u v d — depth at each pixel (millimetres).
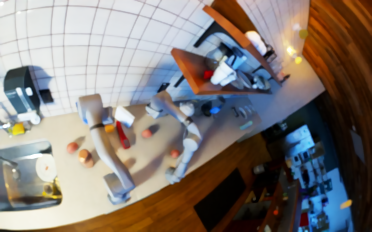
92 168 549
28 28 111
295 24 744
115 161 248
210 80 651
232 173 2416
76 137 568
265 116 2542
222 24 402
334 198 2008
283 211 1505
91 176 522
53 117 505
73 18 228
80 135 591
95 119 263
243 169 2708
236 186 2277
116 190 240
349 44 310
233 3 437
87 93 576
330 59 781
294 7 526
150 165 780
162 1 355
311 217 2623
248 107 2450
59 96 453
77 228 610
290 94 2069
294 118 3790
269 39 891
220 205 1821
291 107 2086
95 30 325
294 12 584
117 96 756
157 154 854
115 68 552
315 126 3149
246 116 2132
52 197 391
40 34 170
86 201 427
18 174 247
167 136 984
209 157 1121
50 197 379
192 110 1182
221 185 2083
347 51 383
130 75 656
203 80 603
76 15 226
